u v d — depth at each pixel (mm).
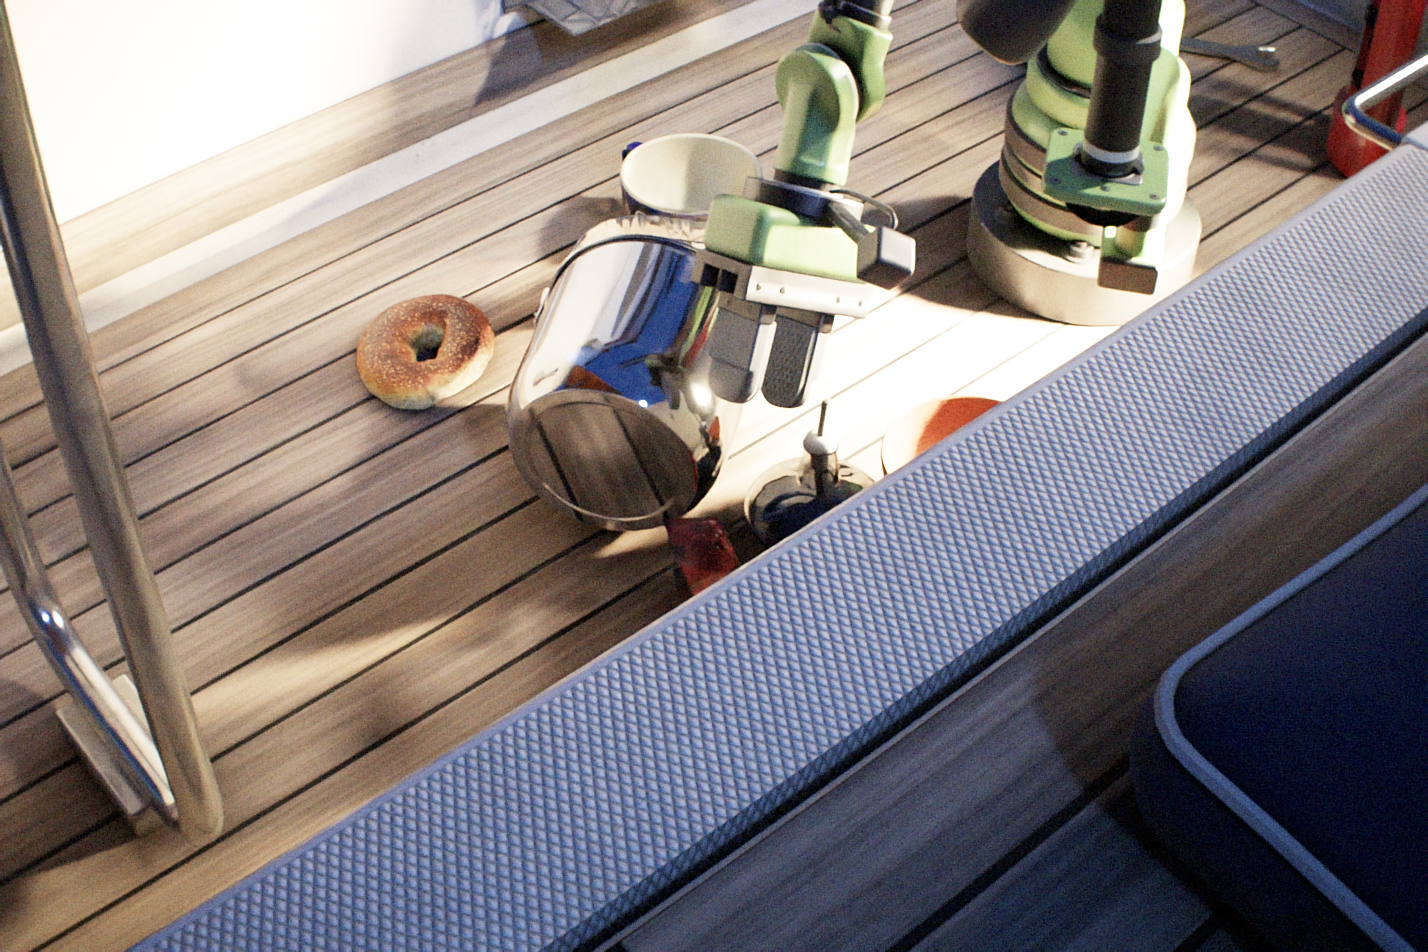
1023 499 564
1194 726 440
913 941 447
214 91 1308
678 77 1575
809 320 1051
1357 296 644
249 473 1198
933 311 1333
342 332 1309
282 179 1393
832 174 1015
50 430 1228
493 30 1462
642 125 1516
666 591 1124
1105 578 561
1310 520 558
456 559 1142
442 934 446
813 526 556
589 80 1568
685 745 491
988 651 529
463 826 470
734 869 462
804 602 531
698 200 1407
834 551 546
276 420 1237
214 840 925
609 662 514
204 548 1147
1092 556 545
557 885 457
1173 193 1288
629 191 1331
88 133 1251
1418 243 671
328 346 1297
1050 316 1323
